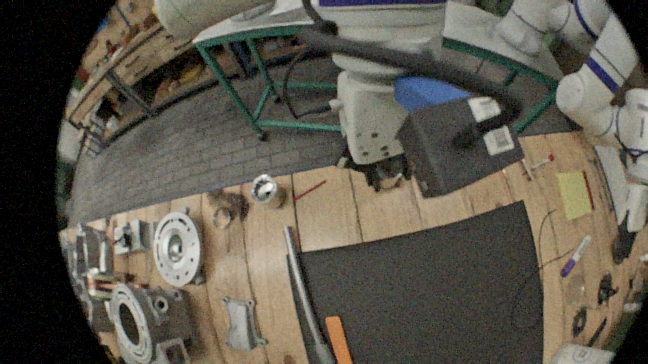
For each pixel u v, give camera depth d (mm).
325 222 317
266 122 1163
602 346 189
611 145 269
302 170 343
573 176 338
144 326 141
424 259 295
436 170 99
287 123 1158
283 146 1340
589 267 276
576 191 326
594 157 369
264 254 299
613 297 237
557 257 291
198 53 1551
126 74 868
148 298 176
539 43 476
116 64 720
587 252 288
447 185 98
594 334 210
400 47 119
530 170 338
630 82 570
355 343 255
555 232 307
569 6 287
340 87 183
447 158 100
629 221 189
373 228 315
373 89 162
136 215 307
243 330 240
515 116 63
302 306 272
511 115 63
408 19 104
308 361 243
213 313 261
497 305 268
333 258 296
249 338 238
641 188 165
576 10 264
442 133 101
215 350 238
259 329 261
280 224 314
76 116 705
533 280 277
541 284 277
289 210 321
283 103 1458
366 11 102
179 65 1497
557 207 324
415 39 117
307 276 287
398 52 56
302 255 296
